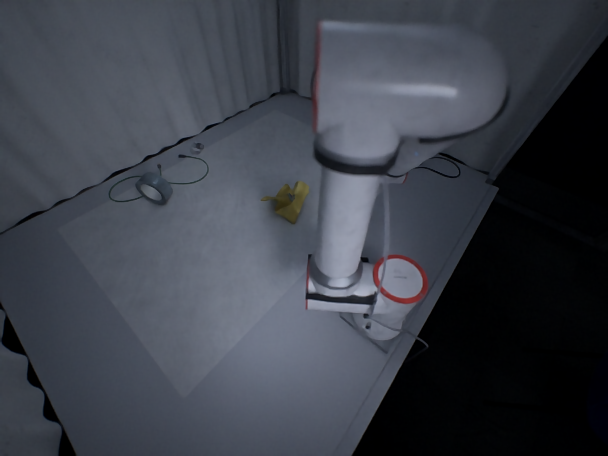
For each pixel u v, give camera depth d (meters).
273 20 1.269
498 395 1.379
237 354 0.663
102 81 0.897
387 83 0.260
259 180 1.064
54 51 0.766
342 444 0.560
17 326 0.697
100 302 0.741
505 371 1.449
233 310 0.732
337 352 0.670
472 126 0.304
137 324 0.704
